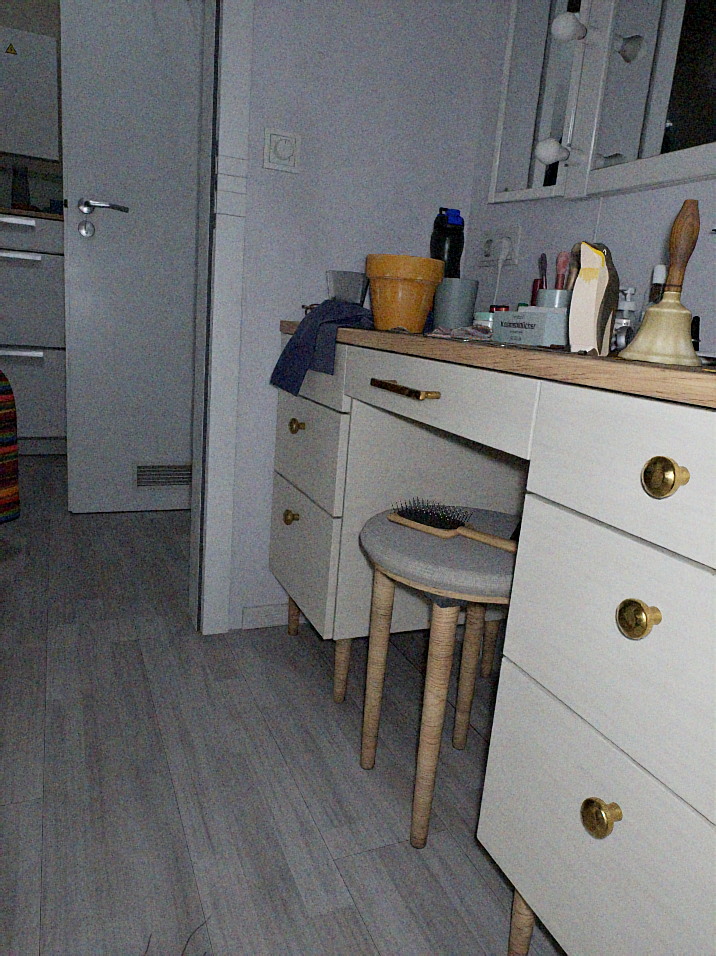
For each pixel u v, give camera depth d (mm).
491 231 1553
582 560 652
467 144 1605
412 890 943
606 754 627
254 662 1515
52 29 3025
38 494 2624
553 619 692
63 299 3065
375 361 1067
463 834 1055
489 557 948
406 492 1292
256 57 1376
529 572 726
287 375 1322
